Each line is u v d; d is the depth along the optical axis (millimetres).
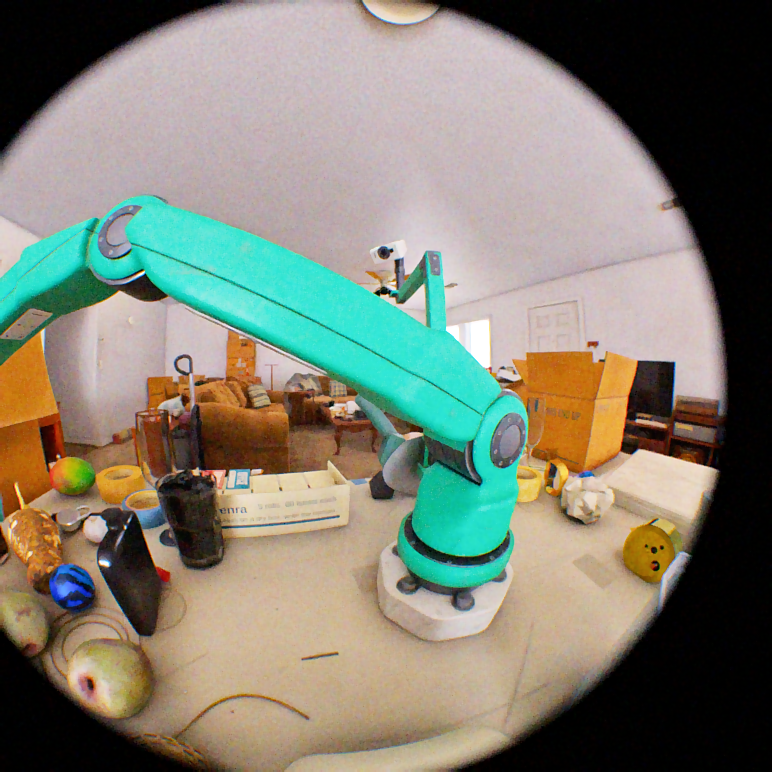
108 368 2788
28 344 322
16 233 865
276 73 549
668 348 1015
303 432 3948
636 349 1418
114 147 723
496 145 833
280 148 1108
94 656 68
